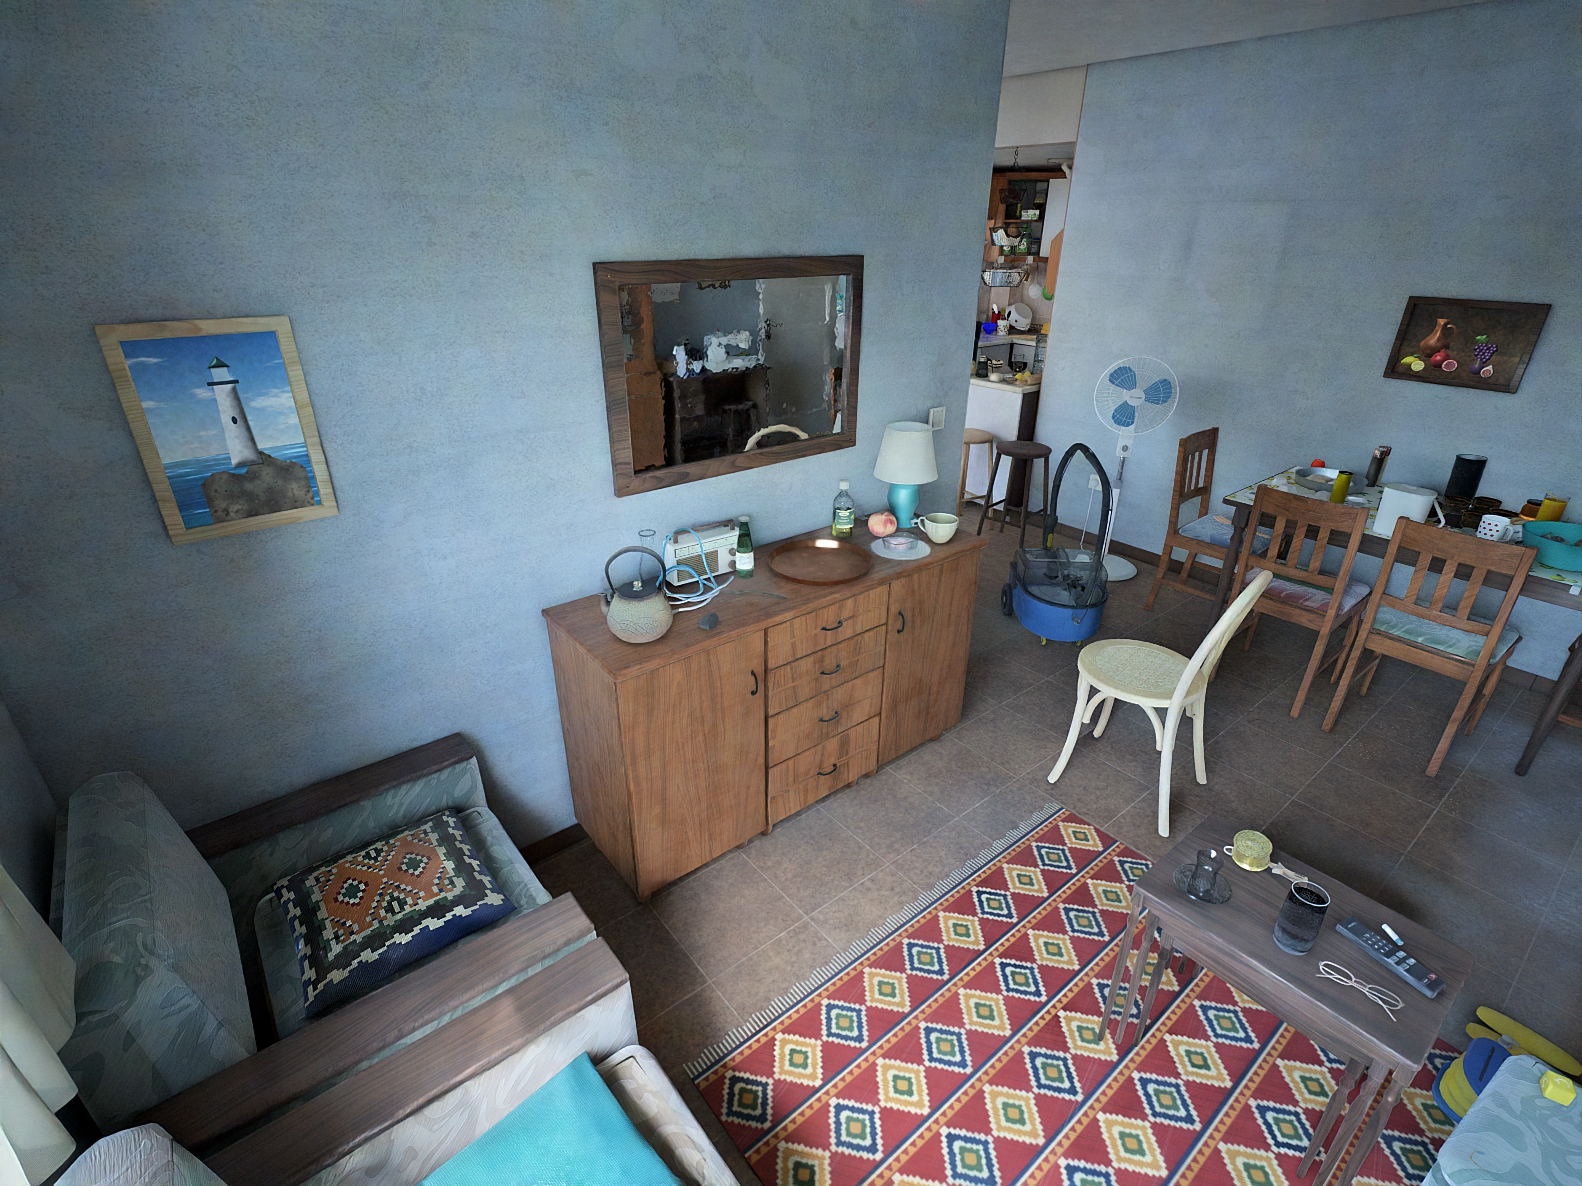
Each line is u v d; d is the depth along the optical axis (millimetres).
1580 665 2605
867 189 2334
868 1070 1823
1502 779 2802
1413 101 3136
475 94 1619
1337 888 1661
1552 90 2836
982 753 2922
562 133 1749
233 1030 1284
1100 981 2040
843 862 2421
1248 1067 1835
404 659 1935
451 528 1897
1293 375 3723
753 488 2453
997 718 3129
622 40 1762
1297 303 3632
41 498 1410
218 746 1736
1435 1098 1763
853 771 2599
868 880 2356
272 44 1397
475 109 1628
